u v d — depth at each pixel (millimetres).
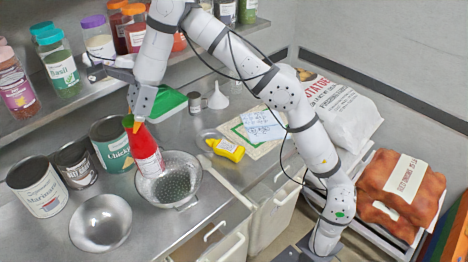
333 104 1459
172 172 1040
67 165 901
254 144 1174
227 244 1125
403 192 1286
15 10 711
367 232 1477
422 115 1413
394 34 1337
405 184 1313
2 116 698
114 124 1019
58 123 983
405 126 1529
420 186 1299
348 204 755
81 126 1064
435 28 1169
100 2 885
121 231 869
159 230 878
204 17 564
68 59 697
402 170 1385
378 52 1455
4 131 647
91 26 707
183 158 1027
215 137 1216
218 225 1057
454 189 1440
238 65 590
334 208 773
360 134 1410
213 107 1368
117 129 995
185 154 1015
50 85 819
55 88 726
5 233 842
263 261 1676
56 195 889
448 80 1229
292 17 1735
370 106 1495
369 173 1397
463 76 1168
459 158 1347
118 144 976
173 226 890
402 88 1442
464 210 1177
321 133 686
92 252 729
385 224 1442
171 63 930
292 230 1837
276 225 1536
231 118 1315
